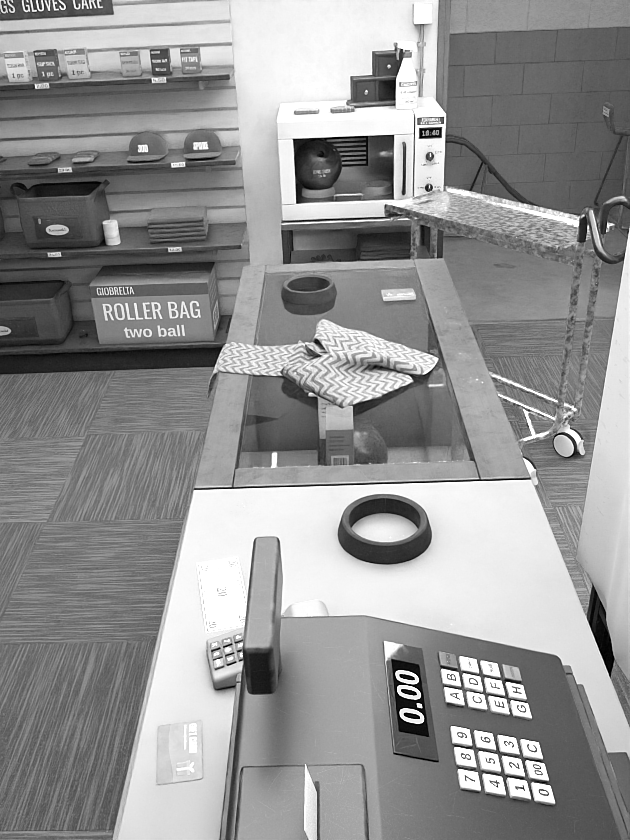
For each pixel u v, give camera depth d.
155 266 4.041
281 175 3.463
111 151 3.836
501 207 3.037
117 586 2.682
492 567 1.254
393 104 3.535
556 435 3.209
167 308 3.893
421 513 1.328
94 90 3.701
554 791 0.759
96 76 3.586
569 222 2.849
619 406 1.325
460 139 5.466
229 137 3.801
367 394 1.717
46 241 3.749
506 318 4.403
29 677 2.358
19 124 3.777
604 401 1.369
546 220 2.879
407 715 0.787
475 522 1.352
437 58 3.638
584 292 4.672
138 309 3.900
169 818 0.914
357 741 0.754
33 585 2.703
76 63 3.509
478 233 2.783
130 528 2.948
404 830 0.683
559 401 2.898
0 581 2.727
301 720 0.777
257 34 3.606
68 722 2.214
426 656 0.866
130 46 3.608
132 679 2.336
